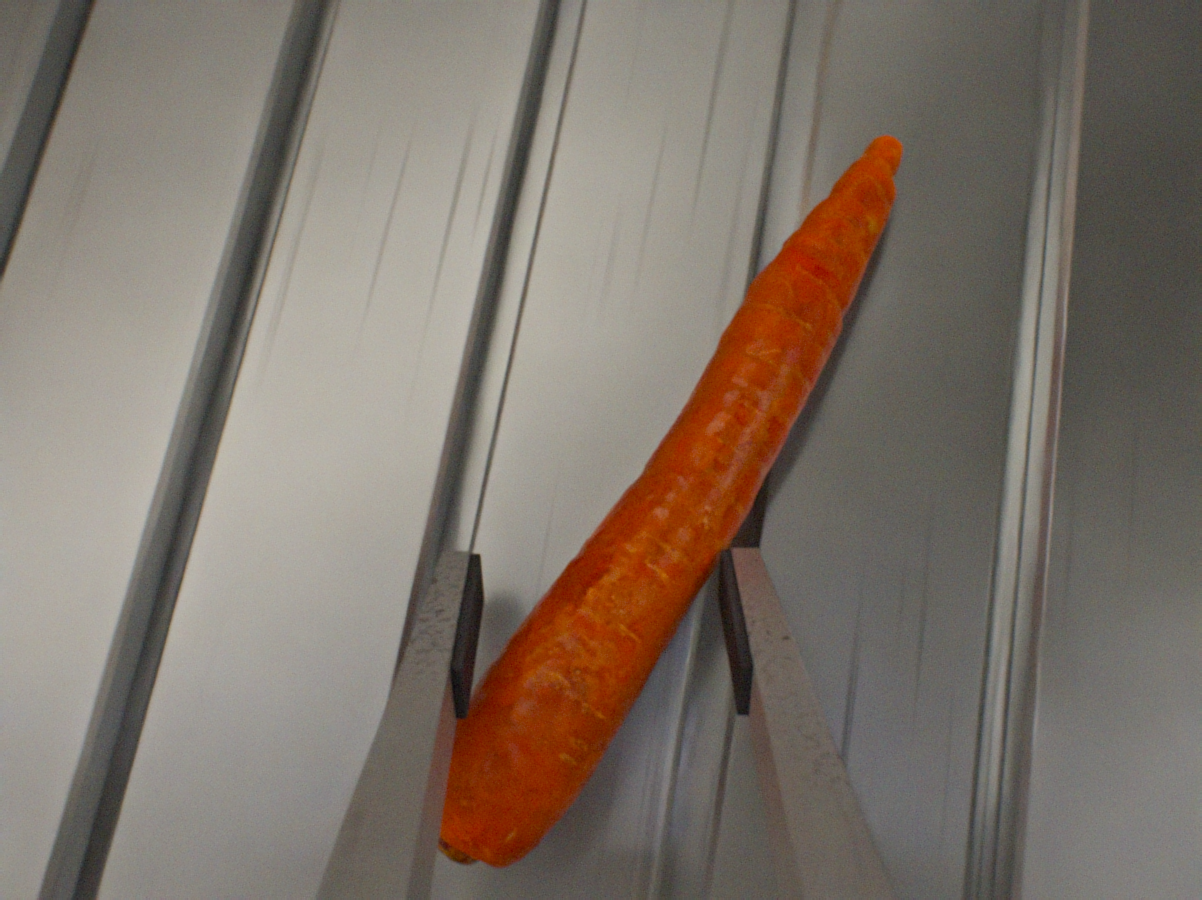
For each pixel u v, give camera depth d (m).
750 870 0.196
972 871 0.206
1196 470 0.213
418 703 0.158
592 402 0.218
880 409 0.217
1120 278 0.223
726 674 0.216
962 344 0.220
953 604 0.207
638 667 0.186
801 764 0.147
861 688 0.203
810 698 0.159
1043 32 0.251
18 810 0.201
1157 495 0.211
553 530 0.212
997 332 0.220
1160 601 0.206
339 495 0.215
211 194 0.232
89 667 0.207
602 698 0.181
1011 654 0.216
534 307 0.224
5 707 0.205
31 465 0.217
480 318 0.226
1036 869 0.195
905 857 0.196
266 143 0.238
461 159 0.233
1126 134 0.231
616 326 0.222
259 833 0.199
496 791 0.173
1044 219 0.239
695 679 0.216
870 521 0.211
